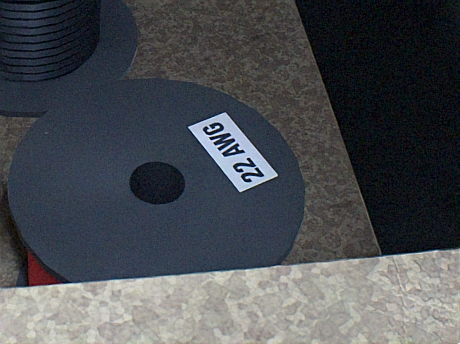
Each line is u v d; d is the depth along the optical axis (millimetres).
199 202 351
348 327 167
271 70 481
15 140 453
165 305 170
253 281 173
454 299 170
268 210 348
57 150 366
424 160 2192
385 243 2050
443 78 2353
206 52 489
